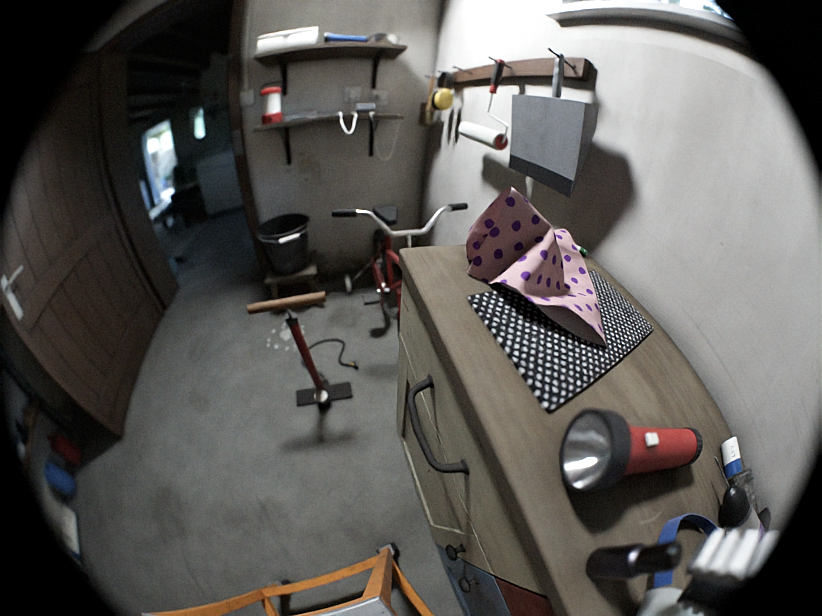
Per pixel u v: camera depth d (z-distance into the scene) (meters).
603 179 0.381
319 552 0.539
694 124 0.134
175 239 2.048
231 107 0.675
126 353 0.733
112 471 0.367
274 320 1.293
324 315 1.361
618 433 0.119
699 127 0.128
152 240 1.029
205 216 2.527
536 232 0.314
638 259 0.351
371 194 1.344
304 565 0.488
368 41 0.601
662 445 0.119
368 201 1.369
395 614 0.146
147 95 1.011
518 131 0.490
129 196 0.697
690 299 0.249
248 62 0.571
